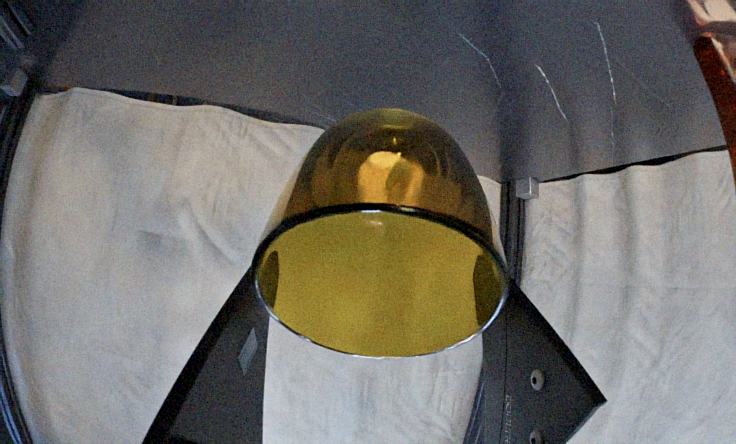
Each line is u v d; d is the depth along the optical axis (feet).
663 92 0.497
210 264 1.184
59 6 0.307
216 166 1.204
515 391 0.217
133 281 1.039
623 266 1.105
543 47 0.588
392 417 1.528
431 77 0.871
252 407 0.231
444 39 0.673
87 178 0.915
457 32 0.633
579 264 1.354
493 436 0.233
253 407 0.233
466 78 0.836
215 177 1.203
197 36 0.686
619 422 0.817
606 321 1.142
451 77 0.849
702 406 0.379
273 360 1.234
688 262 0.711
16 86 0.479
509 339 0.248
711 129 0.464
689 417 0.421
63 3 0.307
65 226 0.839
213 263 1.194
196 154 1.155
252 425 0.223
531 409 0.184
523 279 1.744
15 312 0.628
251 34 0.707
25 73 0.511
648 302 0.907
